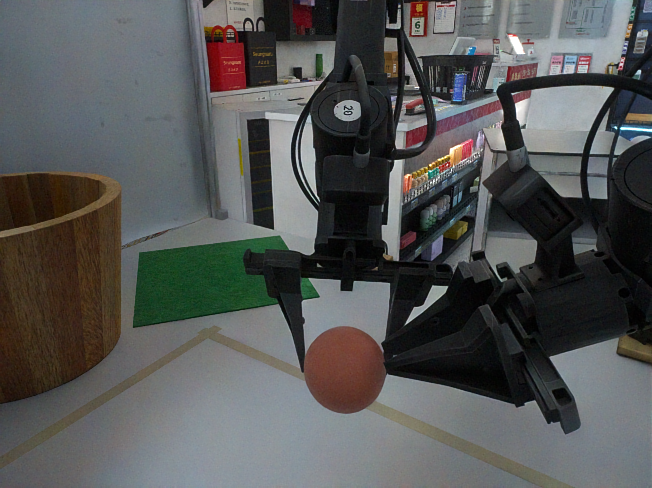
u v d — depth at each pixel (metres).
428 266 0.396
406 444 0.409
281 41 4.122
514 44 3.245
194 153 0.910
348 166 0.326
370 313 0.610
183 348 0.542
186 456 0.399
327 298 0.648
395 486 0.370
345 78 0.398
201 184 0.945
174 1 0.806
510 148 0.266
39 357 0.453
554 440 0.412
